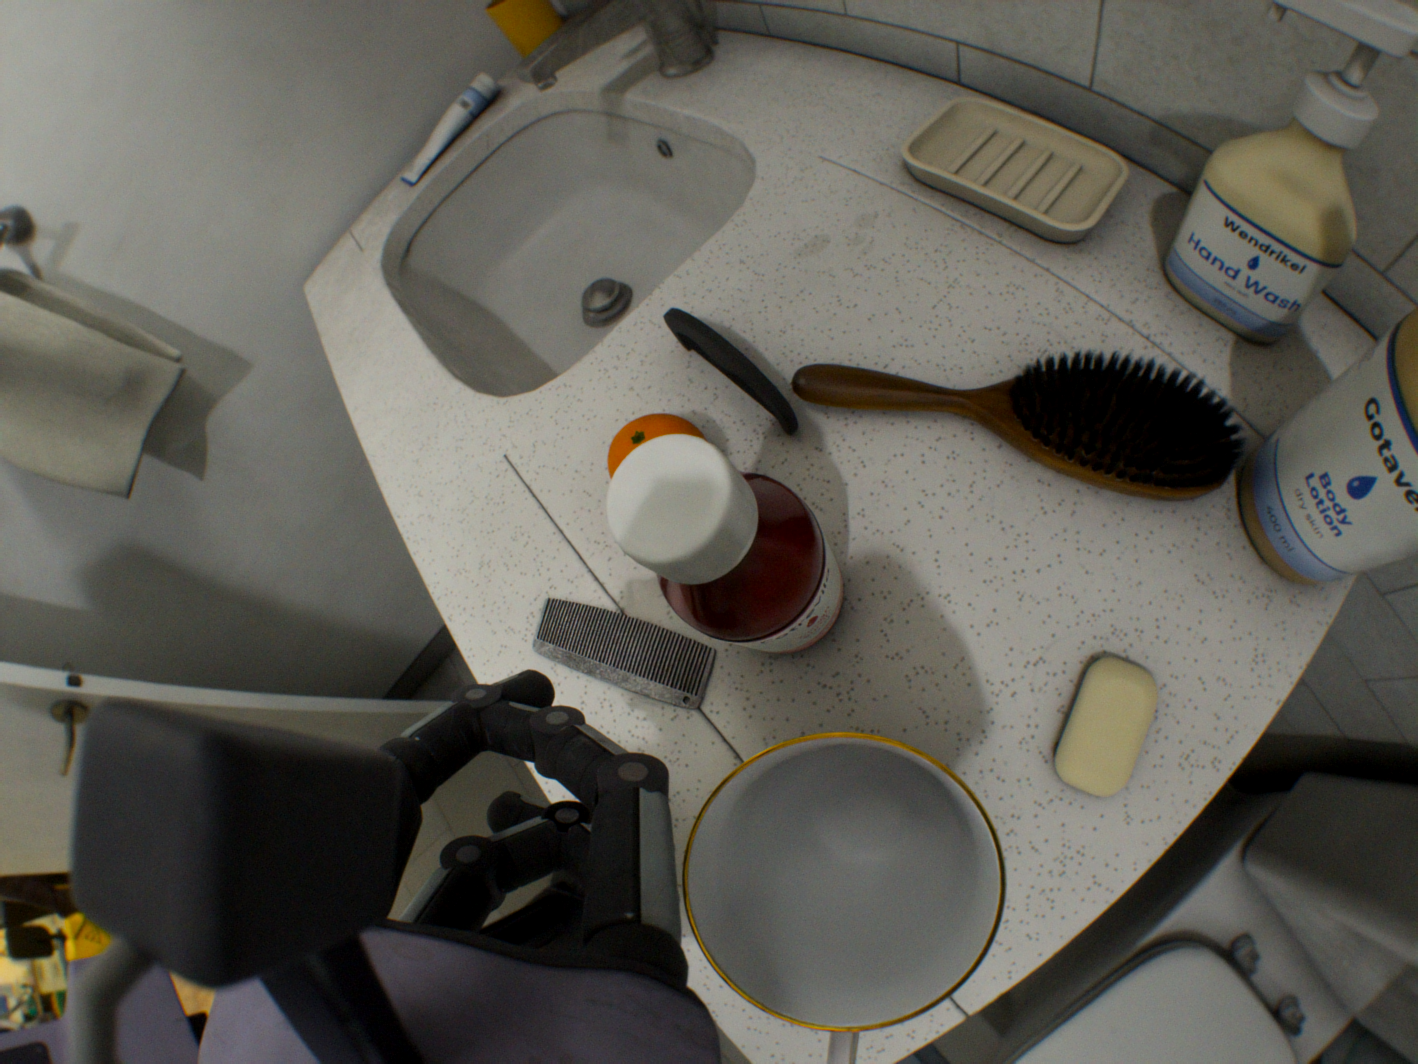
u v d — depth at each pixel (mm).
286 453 730
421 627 1270
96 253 345
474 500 329
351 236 540
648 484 120
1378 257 114
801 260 282
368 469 866
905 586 224
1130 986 381
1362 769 299
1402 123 67
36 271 296
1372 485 88
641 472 121
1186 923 401
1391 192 89
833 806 199
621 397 304
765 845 178
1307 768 407
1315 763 386
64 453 395
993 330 232
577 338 553
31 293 289
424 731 133
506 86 505
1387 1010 162
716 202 459
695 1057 59
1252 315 161
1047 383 206
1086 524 198
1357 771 309
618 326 319
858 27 286
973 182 245
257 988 51
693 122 365
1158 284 201
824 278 273
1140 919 466
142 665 732
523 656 288
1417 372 62
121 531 577
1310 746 385
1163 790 161
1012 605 204
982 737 197
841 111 301
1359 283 132
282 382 650
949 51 253
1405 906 147
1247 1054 273
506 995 59
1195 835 542
